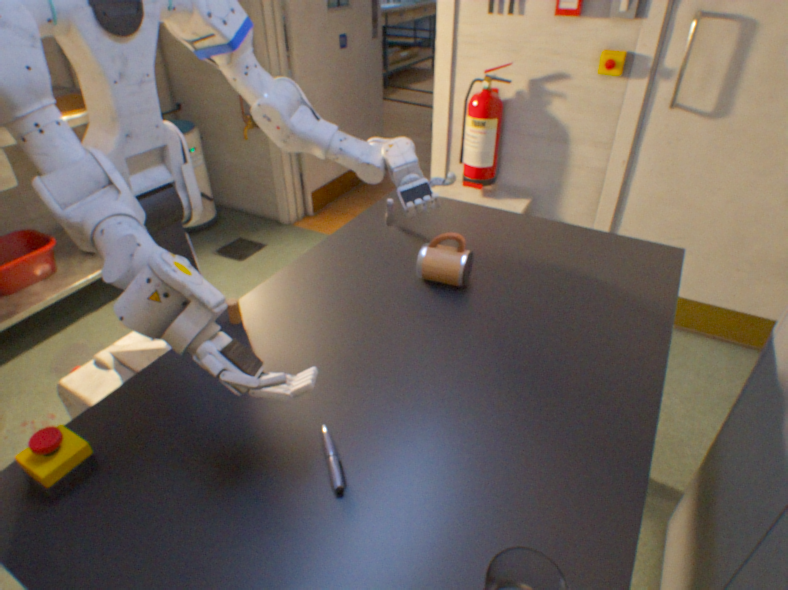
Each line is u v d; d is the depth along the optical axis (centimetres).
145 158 112.3
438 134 233.7
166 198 117.9
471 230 131.6
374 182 132.3
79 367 155.4
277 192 305.3
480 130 206.9
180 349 65.6
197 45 115.5
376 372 87.6
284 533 63.3
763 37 160.7
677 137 187.3
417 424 77.8
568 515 64.8
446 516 65.0
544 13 188.8
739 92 171.1
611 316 100.0
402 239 127.9
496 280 111.5
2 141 181.4
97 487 69.0
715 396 189.8
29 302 213.0
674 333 221.5
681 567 116.3
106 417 79.6
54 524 64.4
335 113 316.2
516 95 209.1
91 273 232.0
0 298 215.8
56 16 83.6
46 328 230.2
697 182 191.5
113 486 69.1
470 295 106.8
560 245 124.4
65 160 84.3
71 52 93.9
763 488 83.3
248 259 280.2
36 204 258.3
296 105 126.9
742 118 174.3
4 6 75.4
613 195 208.1
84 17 87.5
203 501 67.2
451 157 238.1
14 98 77.9
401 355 91.2
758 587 73.4
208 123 307.5
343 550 61.4
